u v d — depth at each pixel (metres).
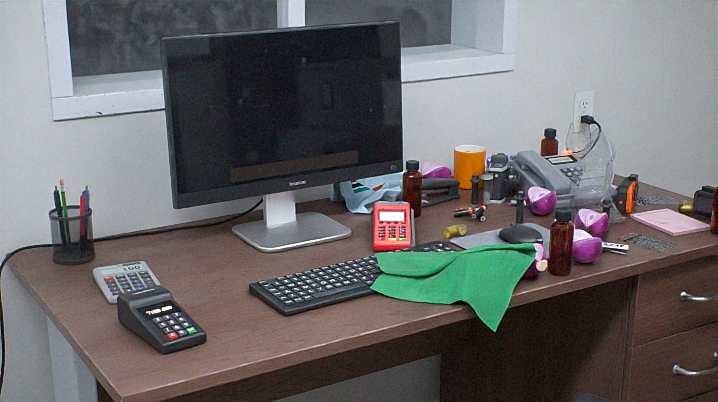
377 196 2.233
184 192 1.933
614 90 2.815
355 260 1.907
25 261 1.956
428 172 2.439
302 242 2.036
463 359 2.573
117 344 1.596
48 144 2.004
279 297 1.740
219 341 1.608
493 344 2.452
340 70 2.066
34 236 2.037
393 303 1.759
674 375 2.147
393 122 2.161
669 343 2.110
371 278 1.831
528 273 1.860
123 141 2.085
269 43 1.969
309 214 2.213
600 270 1.919
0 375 1.974
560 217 1.857
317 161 2.077
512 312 2.368
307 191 2.358
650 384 2.111
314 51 2.026
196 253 2.002
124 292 1.771
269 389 2.233
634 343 2.048
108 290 1.777
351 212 2.264
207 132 1.935
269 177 2.026
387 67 2.126
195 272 1.901
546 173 2.317
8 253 1.999
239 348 1.583
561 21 2.644
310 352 1.590
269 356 1.556
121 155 2.091
